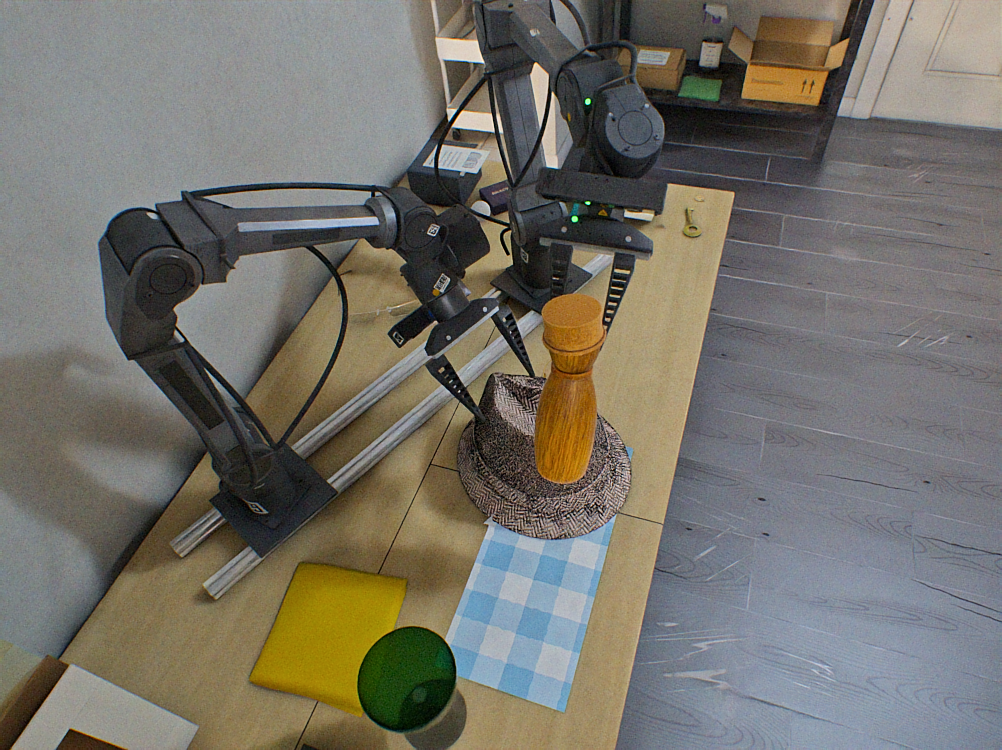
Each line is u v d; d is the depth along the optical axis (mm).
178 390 687
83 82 726
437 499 929
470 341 1111
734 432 1888
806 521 1706
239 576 866
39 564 799
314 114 1124
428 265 806
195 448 1017
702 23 2746
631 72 649
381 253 1268
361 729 752
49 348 753
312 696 775
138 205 827
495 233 1283
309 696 775
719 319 2161
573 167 2740
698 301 1134
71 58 708
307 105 1101
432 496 933
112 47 750
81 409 810
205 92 890
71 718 589
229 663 808
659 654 1527
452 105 2809
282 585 865
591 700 755
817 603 1575
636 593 828
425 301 824
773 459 1825
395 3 1292
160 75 818
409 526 906
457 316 837
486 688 770
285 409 1047
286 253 1130
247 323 1072
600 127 645
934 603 1557
